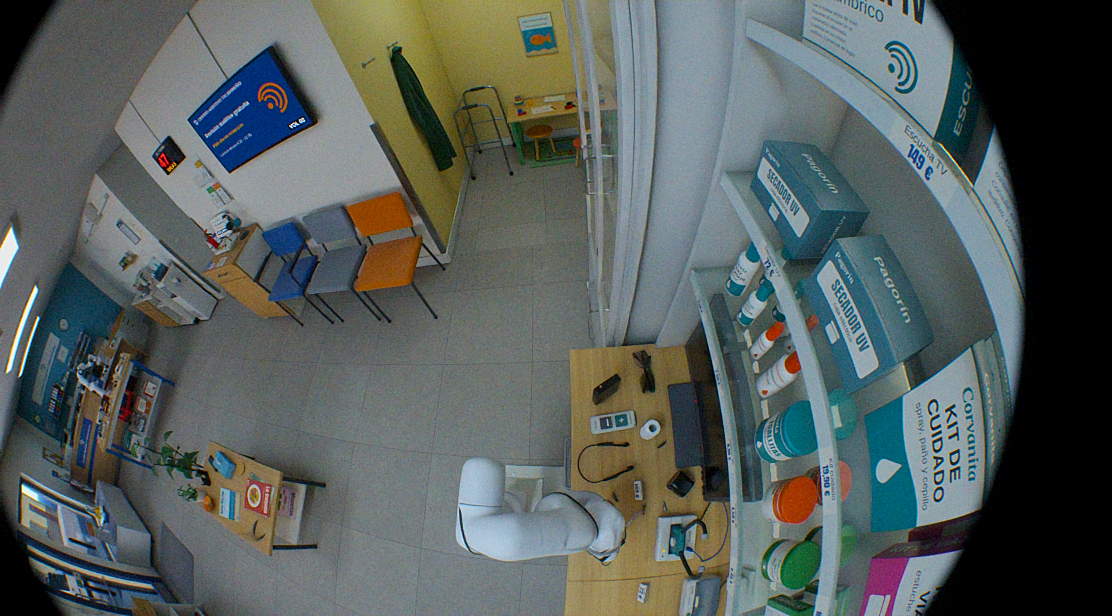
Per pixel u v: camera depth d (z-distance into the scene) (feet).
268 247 7.941
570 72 8.639
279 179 6.230
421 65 7.134
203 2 2.297
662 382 2.815
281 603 4.258
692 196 1.616
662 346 2.976
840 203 0.679
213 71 3.626
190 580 4.461
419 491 5.496
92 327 10.486
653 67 0.981
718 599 1.415
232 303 11.046
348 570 4.723
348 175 6.223
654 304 2.622
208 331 10.629
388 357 7.420
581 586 1.987
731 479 1.226
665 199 1.673
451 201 8.978
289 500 5.260
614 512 1.579
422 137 7.202
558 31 7.473
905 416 0.326
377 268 6.911
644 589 1.764
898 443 0.328
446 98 8.960
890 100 0.236
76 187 3.481
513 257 8.114
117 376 7.081
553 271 7.553
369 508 5.468
